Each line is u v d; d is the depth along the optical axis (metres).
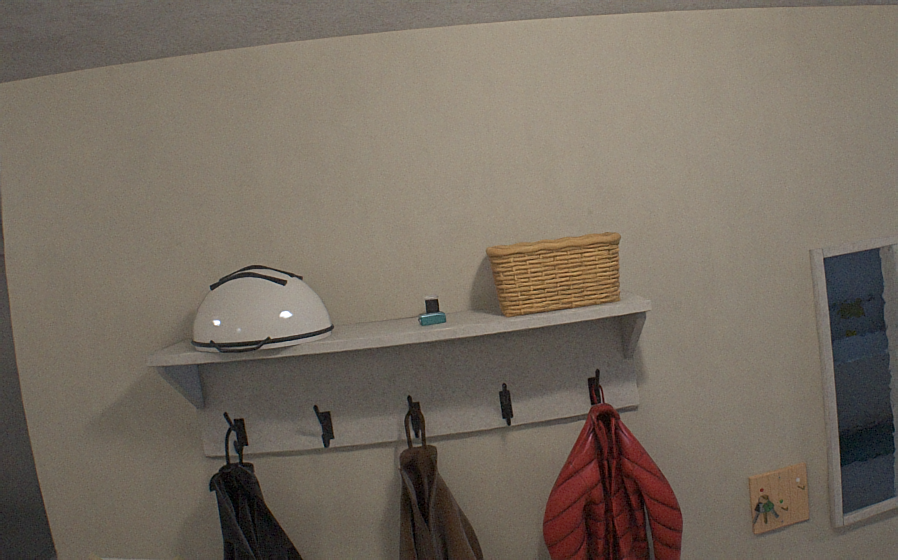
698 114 1.425
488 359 1.276
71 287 1.139
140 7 0.942
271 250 1.233
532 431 1.296
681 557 1.326
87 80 1.183
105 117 1.186
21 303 1.110
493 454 1.276
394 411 1.231
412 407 1.189
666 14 1.433
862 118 1.503
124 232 1.175
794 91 1.475
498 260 1.150
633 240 1.372
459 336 1.095
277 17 1.121
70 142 1.165
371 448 1.232
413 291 1.279
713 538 1.343
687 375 1.367
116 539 1.099
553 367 1.298
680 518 1.201
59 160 1.157
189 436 1.161
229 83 1.245
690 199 1.404
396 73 1.313
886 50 1.535
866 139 1.500
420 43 1.327
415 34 1.327
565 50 1.383
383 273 1.272
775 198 1.441
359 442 1.211
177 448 1.152
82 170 1.166
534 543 1.272
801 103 1.475
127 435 1.133
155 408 1.152
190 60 1.233
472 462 1.267
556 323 1.128
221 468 1.092
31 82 1.155
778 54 1.476
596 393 1.306
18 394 2.437
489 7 1.258
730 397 1.380
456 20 1.311
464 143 1.326
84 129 1.174
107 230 1.167
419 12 1.227
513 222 1.330
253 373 1.184
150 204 1.191
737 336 1.395
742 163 1.434
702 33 1.445
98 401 1.127
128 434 1.133
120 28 1.010
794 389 1.409
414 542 1.120
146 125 1.203
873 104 1.513
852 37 1.519
